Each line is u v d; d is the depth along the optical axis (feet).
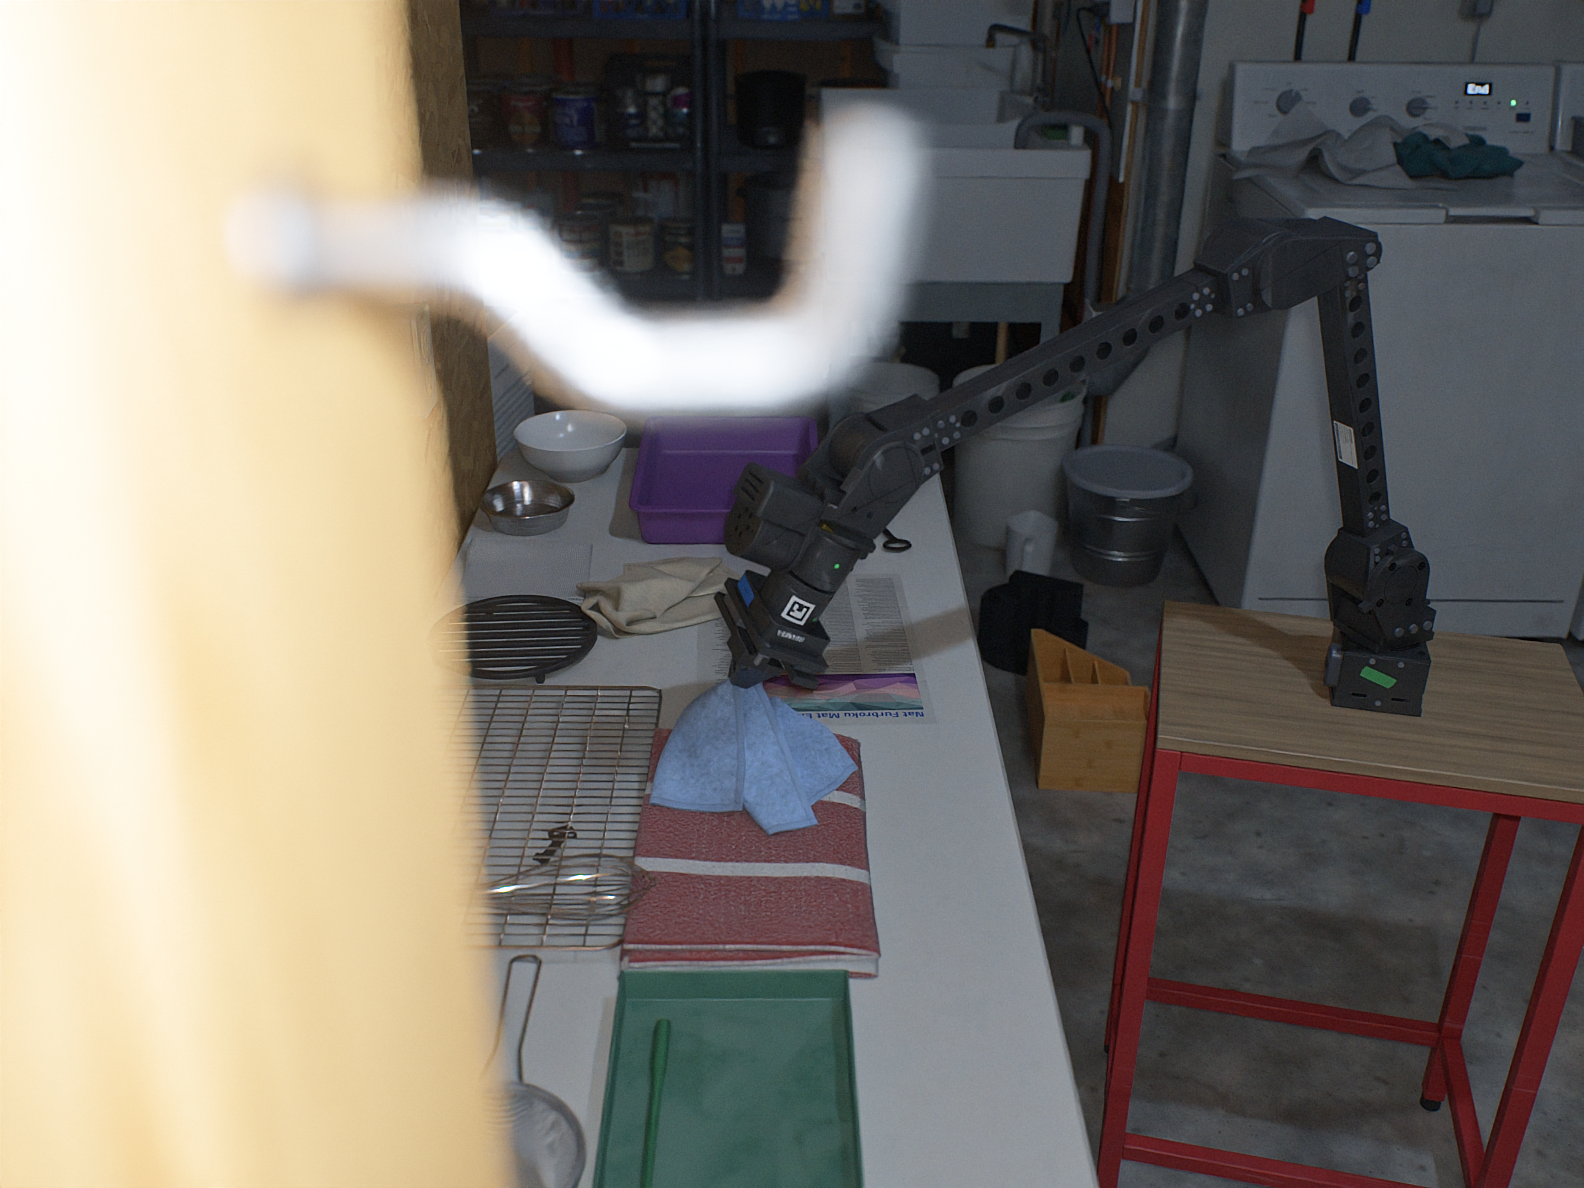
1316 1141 6.518
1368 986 7.392
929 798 4.544
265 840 0.416
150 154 0.337
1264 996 6.692
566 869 4.223
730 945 3.830
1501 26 10.935
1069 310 13.064
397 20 5.233
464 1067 0.678
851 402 12.965
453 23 6.100
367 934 0.518
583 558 5.933
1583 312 9.328
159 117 0.342
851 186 0.408
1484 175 9.780
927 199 11.729
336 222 0.416
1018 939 3.973
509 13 16.662
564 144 17.137
